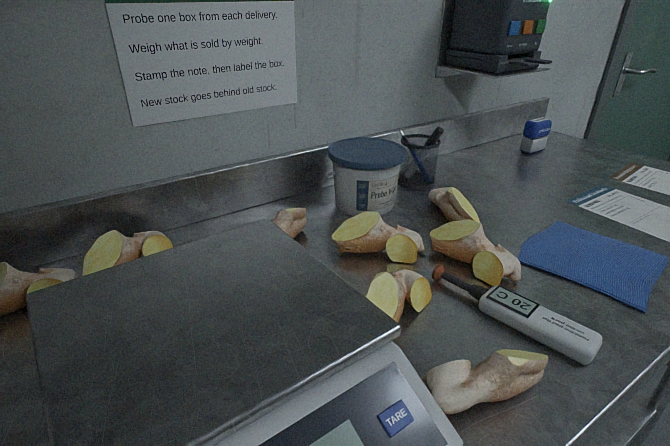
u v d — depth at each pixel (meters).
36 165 0.622
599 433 1.133
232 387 0.343
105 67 0.620
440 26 0.950
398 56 0.918
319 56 0.810
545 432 0.414
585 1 1.219
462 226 0.658
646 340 0.523
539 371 0.434
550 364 0.488
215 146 0.766
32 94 0.585
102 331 0.397
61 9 0.565
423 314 0.561
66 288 0.452
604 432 1.136
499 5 0.842
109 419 0.317
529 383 0.433
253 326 0.404
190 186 0.737
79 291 0.448
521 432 0.414
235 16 0.691
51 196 0.650
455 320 0.551
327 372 0.362
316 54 0.805
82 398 0.333
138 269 0.483
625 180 0.952
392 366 0.390
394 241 0.659
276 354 0.374
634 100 1.671
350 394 0.364
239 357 0.370
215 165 0.781
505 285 0.617
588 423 0.423
